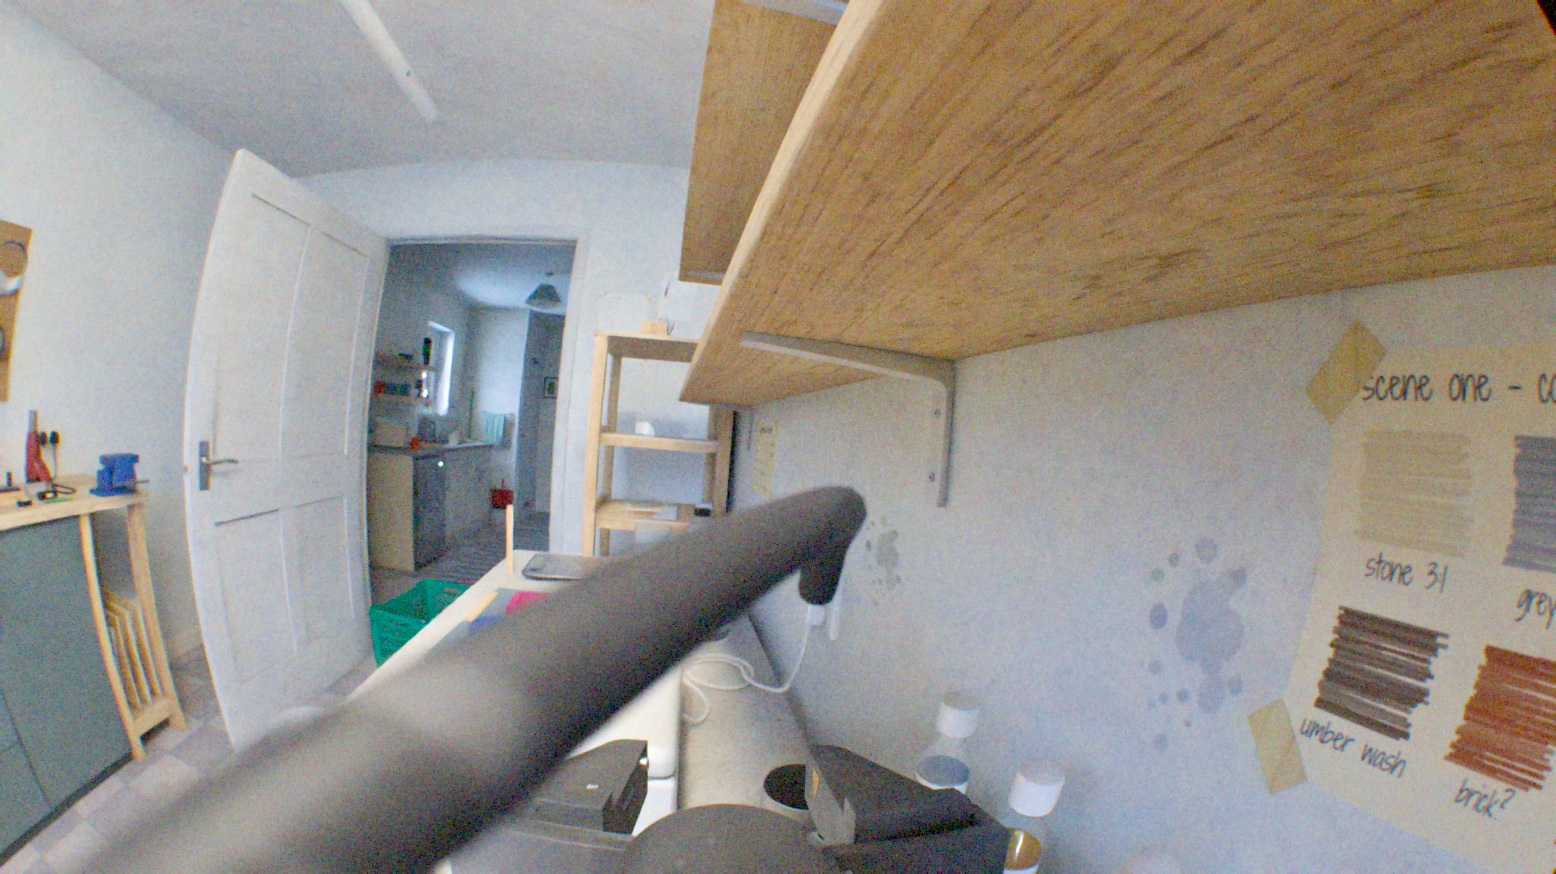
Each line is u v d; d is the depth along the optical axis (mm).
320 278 1415
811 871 77
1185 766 124
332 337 1565
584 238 1990
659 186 2049
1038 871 179
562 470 2029
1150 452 173
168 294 1093
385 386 3236
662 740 340
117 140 520
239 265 965
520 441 5262
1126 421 187
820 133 90
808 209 128
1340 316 84
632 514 1381
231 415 1038
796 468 746
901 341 292
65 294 497
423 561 3268
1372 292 71
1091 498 206
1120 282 138
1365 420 77
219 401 975
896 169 101
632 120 1660
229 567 1022
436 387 4666
